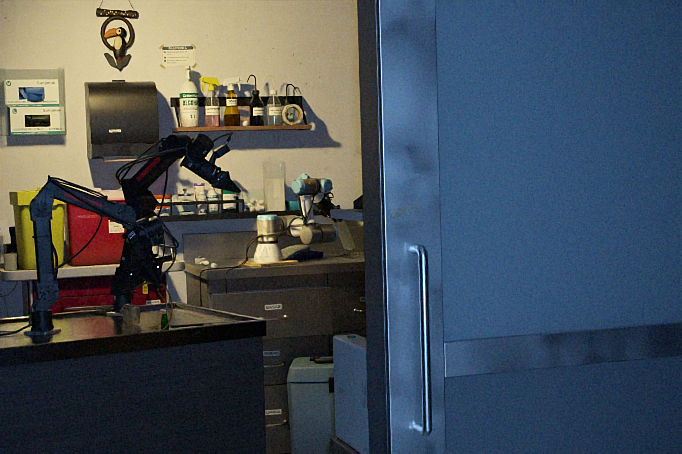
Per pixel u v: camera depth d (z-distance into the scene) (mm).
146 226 3498
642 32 2048
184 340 3376
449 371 1943
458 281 1957
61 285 4734
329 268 5093
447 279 1950
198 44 5428
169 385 3357
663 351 2072
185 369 3383
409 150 1905
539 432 2016
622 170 2046
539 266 2003
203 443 3422
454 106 1941
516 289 1991
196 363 3402
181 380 3377
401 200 1904
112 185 5331
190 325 3533
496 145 1968
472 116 1952
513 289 1989
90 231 4917
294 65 5576
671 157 2077
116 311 3844
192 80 5426
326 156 5645
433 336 1931
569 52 2004
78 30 5255
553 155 2003
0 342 3283
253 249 5526
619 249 2051
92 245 4924
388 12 1883
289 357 5082
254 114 5409
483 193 1964
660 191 2072
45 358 3149
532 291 2001
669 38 2066
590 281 2035
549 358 2001
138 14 5336
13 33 5167
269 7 5526
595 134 2027
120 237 4963
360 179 5704
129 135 5115
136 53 5340
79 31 5256
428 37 1907
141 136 5132
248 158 5525
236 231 5521
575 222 2021
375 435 2047
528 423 2009
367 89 2007
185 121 5323
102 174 5315
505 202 1978
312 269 5069
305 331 5037
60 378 3177
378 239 1929
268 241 5088
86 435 3222
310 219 4963
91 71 5280
